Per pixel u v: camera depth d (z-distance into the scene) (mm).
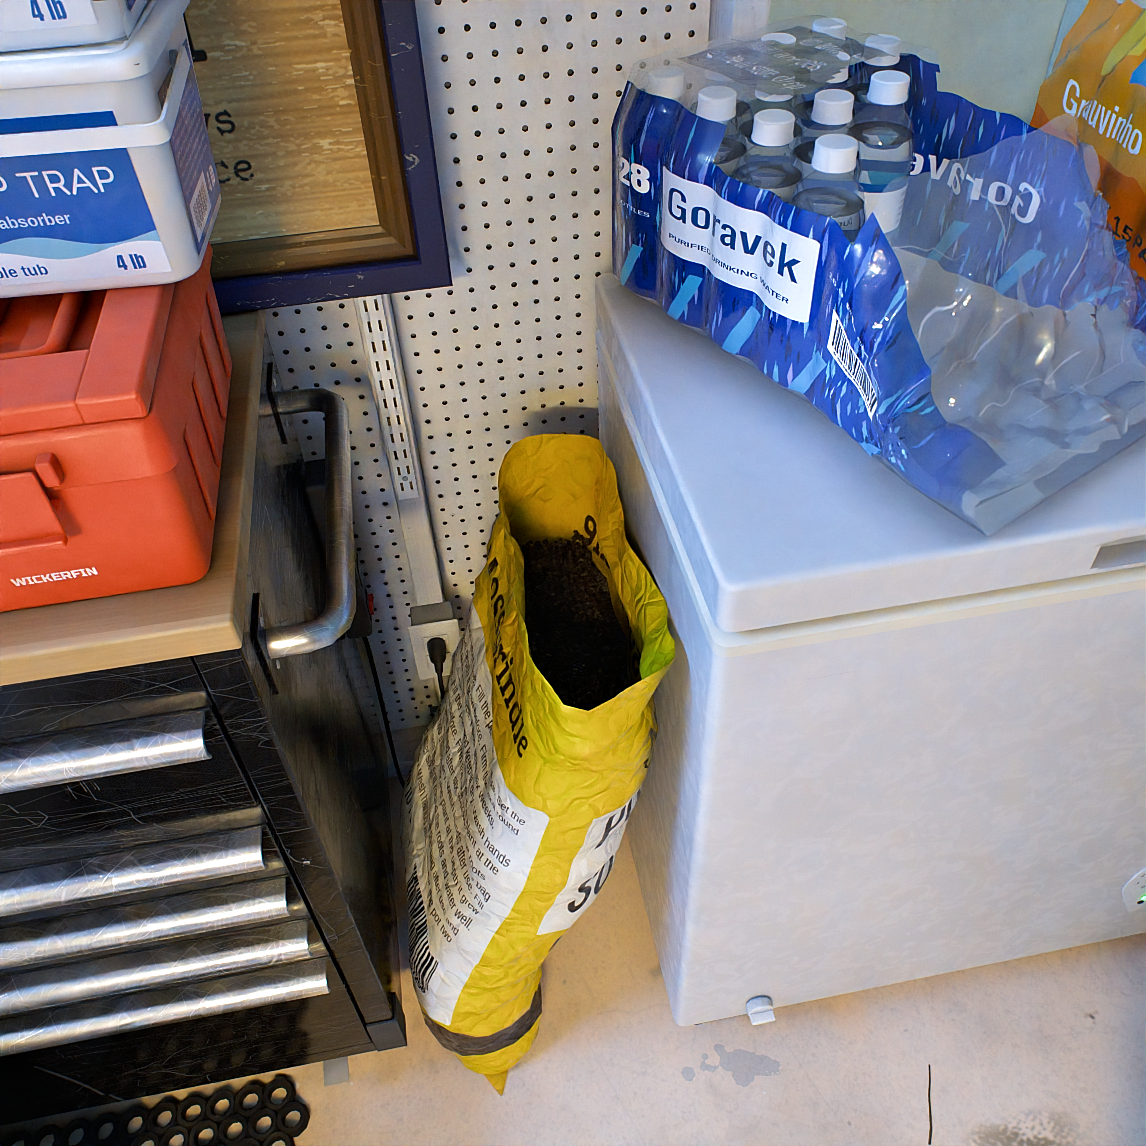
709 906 1048
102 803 797
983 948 1278
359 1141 1296
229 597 694
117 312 653
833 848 1006
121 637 671
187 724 734
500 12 963
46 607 693
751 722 821
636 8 982
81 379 599
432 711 1585
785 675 783
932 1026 1372
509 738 976
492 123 1034
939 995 1402
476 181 1074
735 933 1107
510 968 1138
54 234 638
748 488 772
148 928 897
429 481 1349
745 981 1211
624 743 892
